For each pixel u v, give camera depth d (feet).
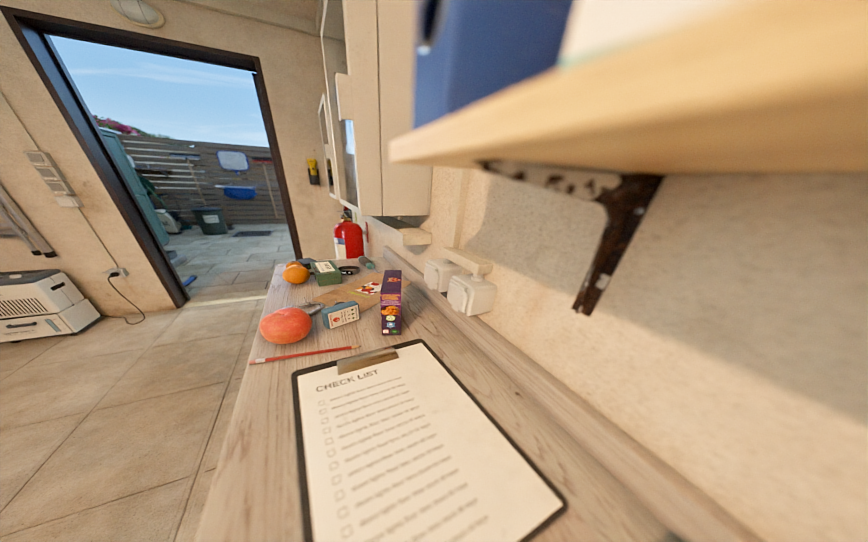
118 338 5.210
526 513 0.763
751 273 0.563
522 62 0.442
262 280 8.448
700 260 0.635
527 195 1.092
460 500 0.787
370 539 0.693
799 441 0.543
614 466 0.870
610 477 0.880
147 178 13.282
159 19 4.076
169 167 13.390
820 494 0.530
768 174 0.520
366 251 4.738
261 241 13.501
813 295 0.497
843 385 0.484
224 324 5.860
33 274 4.701
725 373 0.628
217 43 4.488
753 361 0.583
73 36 4.126
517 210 1.159
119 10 3.827
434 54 0.425
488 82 0.433
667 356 0.732
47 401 3.740
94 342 5.058
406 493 0.799
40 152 4.273
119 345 5.003
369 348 1.502
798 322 0.518
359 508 0.757
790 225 0.507
